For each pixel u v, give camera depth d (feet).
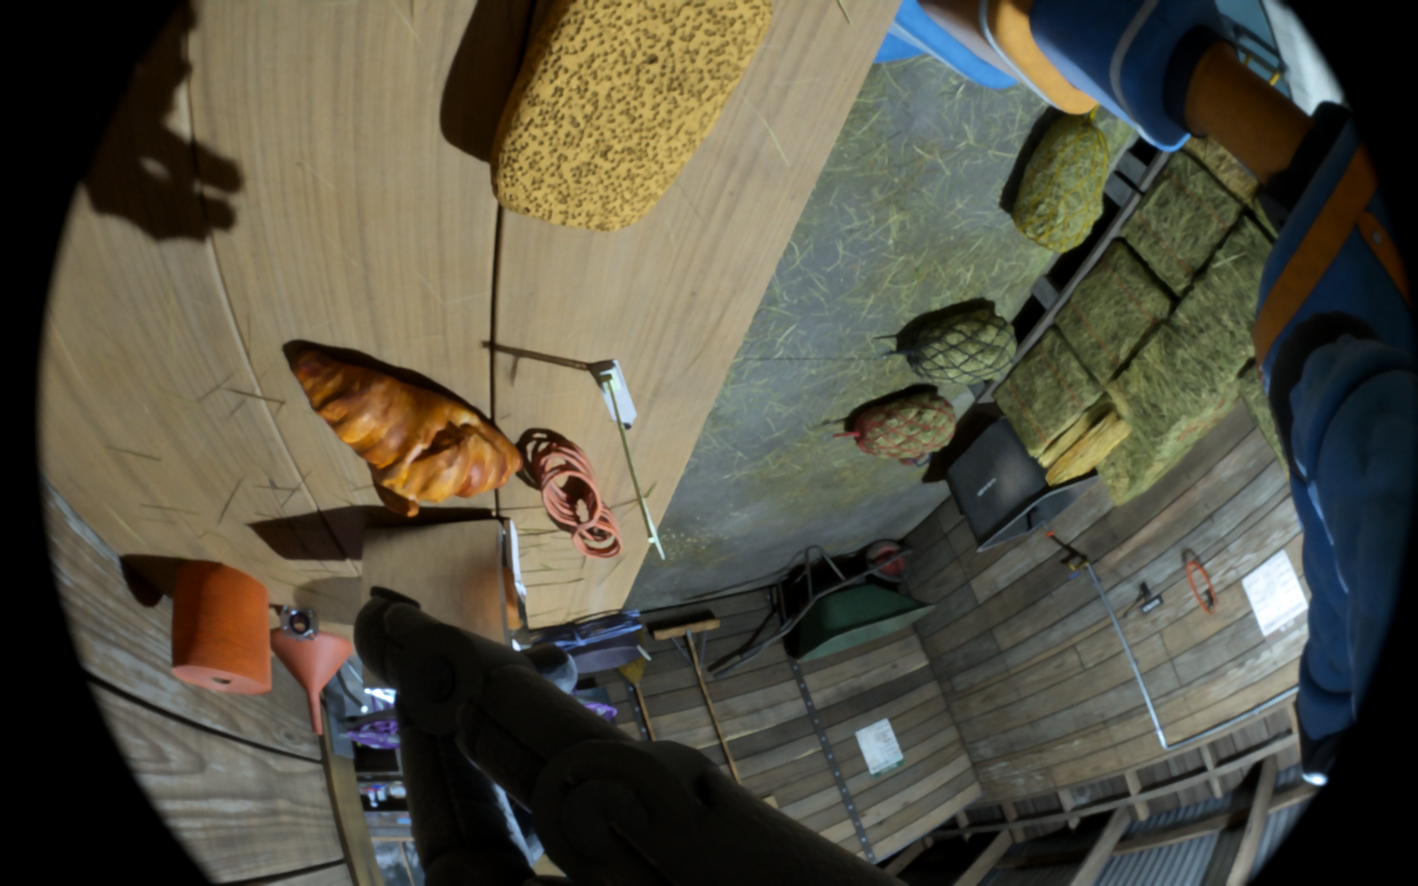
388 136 0.503
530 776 0.186
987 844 10.288
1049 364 6.373
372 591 0.268
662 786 0.175
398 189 0.567
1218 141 0.982
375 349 0.752
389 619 0.248
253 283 0.547
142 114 0.256
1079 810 7.770
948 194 4.627
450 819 0.178
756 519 9.241
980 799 10.474
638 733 9.628
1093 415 5.937
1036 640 9.690
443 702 0.212
